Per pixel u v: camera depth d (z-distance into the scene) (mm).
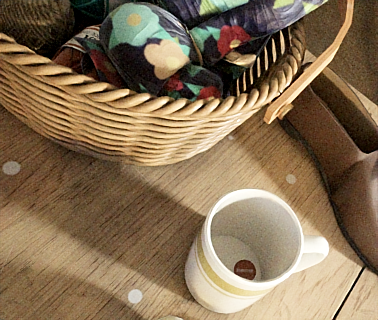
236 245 441
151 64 357
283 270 370
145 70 360
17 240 382
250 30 410
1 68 341
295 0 404
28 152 425
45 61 305
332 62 1754
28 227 390
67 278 380
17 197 400
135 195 439
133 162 437
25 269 373
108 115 336
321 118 494
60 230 398
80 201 418
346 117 546
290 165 522
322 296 451
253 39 416
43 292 369
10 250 376
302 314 434
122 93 312
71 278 381
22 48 303
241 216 412
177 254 423
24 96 360
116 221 419
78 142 408
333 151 498
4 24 421
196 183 468
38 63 304
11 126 432
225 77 468
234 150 506
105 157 424
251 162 506
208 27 400
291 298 439
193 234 439
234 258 434
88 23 516
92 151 421
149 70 359
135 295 392
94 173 436
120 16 362
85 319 369
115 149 401
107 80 378
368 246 476
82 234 403
